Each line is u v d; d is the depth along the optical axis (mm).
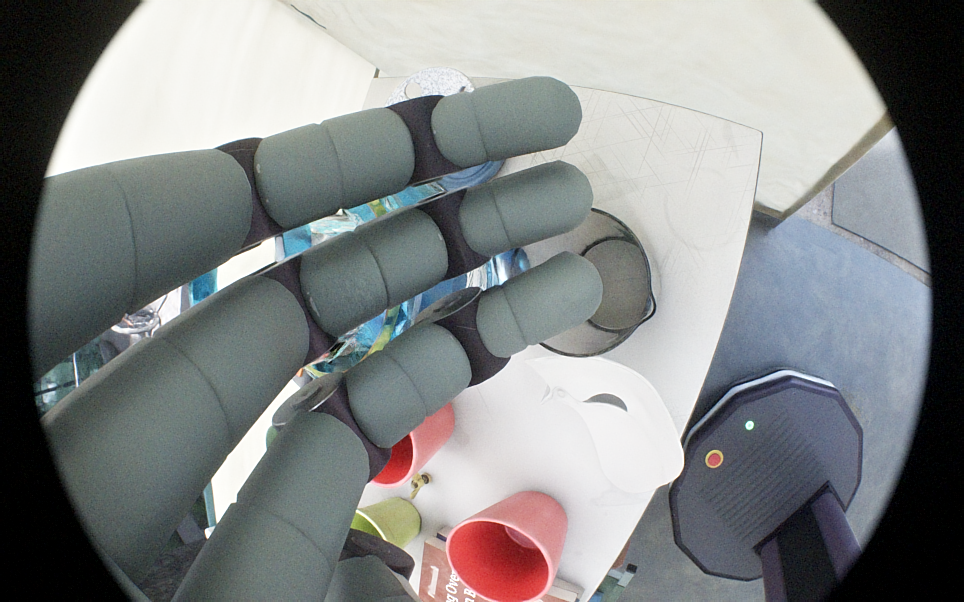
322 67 574
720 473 841
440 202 74
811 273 908
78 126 198
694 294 336
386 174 61
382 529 419
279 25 444
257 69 443
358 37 555
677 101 505
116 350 328
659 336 352
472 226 75
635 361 364
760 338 1001
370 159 58
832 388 703
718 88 407
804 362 926
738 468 818
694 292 336
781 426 765
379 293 69
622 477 353
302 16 476
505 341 75
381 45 587
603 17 353
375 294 68
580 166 380
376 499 525
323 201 57
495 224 74
